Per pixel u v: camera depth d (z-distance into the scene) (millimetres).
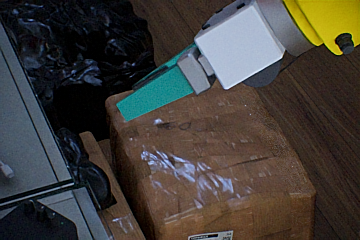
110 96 2527
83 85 2696
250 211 2236
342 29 667
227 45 677
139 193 2277
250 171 2286
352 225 2678
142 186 2268
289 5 674
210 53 681
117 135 2421
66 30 2889
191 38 3376
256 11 669
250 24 670
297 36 684
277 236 2303
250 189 2245
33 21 2852
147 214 2248
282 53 675
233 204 2224
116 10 3074
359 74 3175
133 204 2356
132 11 3124
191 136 2374
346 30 668
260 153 2335
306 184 2287
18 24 2838
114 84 2727
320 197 2765
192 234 2226
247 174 2278
